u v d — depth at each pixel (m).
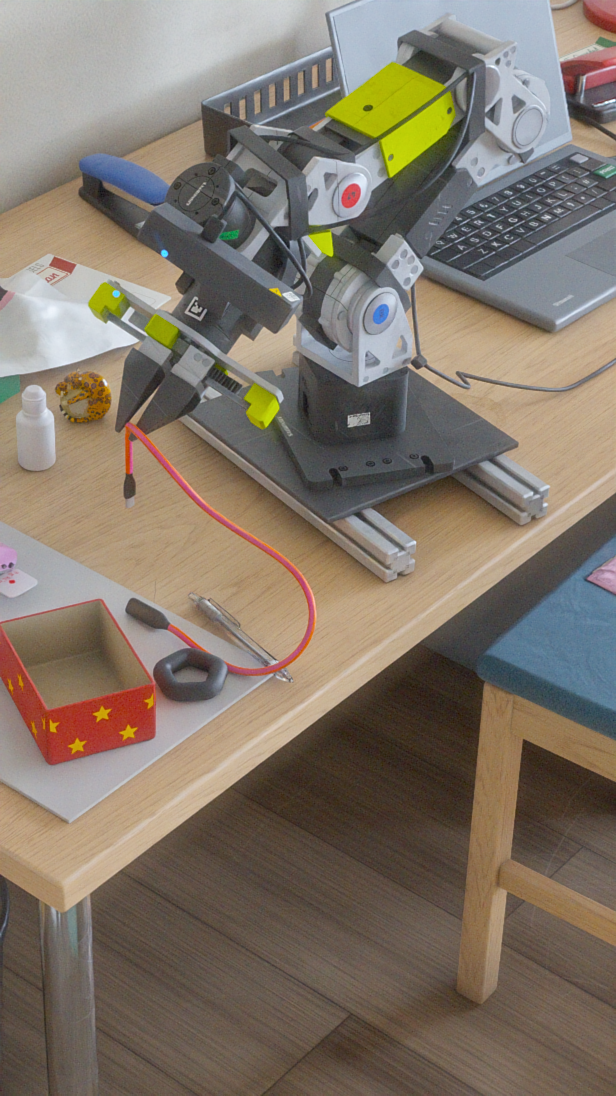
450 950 2.542
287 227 1.762
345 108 1.817
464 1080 2.389
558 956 2.539
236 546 1.882
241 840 2.679
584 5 2.825
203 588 1.833
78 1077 1.772
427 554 1.880
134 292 2.221
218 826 2.698
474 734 2.849
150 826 1.612
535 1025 2.454
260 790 2.752
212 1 2.517
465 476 1.956
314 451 1.917
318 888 2.617
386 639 1.786
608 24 2.784
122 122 2.477
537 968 2.523
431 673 2.946
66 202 2.377
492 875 2.366
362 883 2.626
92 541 1.882
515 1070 2.402
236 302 1.658
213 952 2.530
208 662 1.730
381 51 2.258
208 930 2.558
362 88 1.829
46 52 2.341
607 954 2.544
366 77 2.248
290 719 1.710
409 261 1.865
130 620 1.791
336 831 2.697
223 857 2.655
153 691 1.648
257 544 1.735
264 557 1.871
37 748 1.662
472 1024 2.453
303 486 1.890
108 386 2.016
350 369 1.899
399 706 2.889
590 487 1.969
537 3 2.417
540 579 2.802
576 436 2.034
